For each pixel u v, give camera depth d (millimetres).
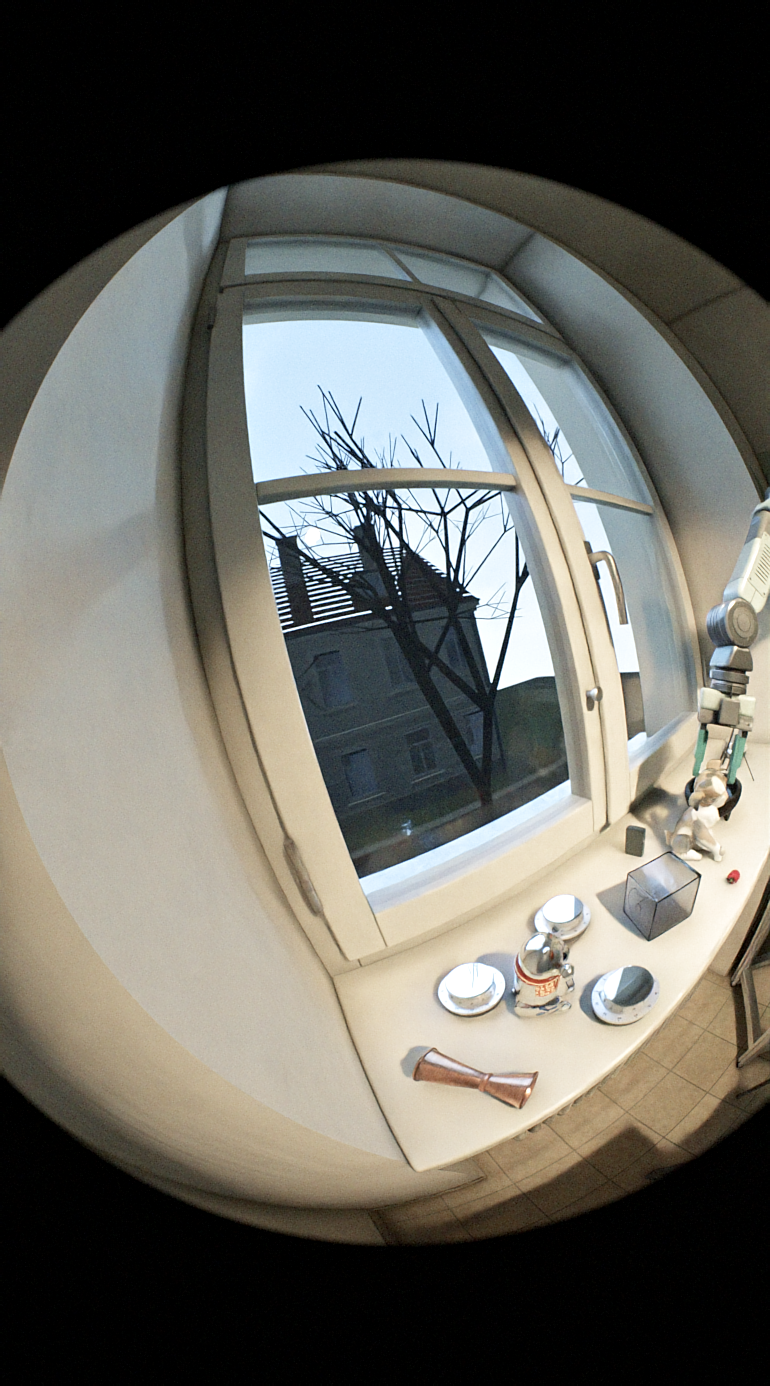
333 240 294
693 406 390
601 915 366
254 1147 51
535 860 469
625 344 423
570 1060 170
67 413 52
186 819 166
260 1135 54
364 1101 150
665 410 473
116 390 89
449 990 294
